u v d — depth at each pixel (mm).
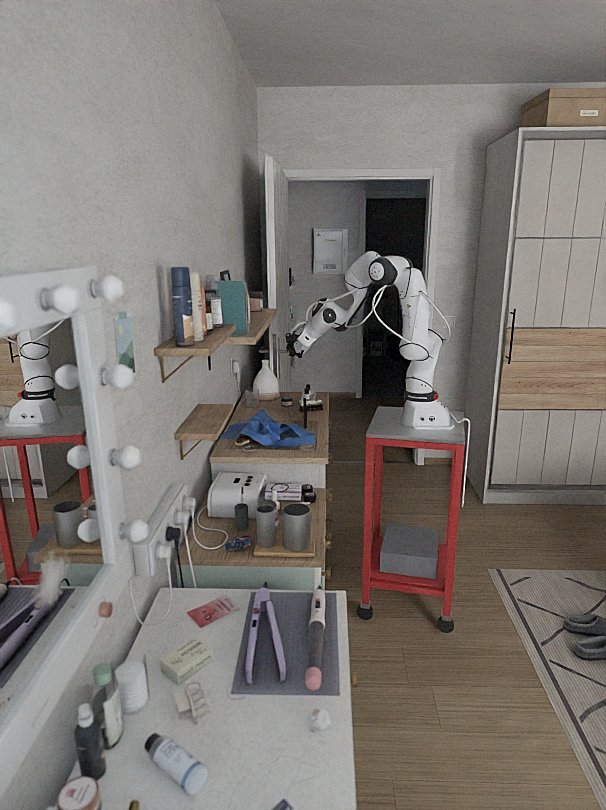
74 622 912
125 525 1089
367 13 2292
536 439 3412
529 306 3177
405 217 7542
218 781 923
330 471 3996
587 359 3254
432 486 3747
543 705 1996
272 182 2638
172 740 954
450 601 2309
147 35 1378
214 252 2194
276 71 3087
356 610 2508
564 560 2886
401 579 2367
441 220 3602
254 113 3329
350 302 5536
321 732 1013
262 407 2613
